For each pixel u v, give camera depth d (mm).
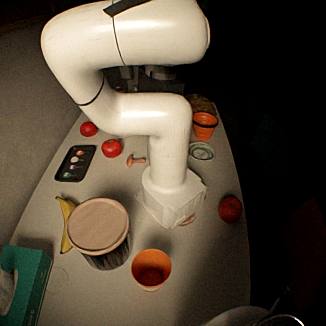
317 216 343
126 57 155
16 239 530
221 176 542
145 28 123
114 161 649
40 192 624
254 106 1565
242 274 369
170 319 350
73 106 859
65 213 515
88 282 430
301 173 424
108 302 396
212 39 3126
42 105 641
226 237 431
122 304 388
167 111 303
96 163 658
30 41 488
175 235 462
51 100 688
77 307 397
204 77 2784
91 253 343
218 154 597
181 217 455
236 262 389
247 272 368
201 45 127
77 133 791
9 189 546
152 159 406
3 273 368
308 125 1389
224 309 335
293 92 1223
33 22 441
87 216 395
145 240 469
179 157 371
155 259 385
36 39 511
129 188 571
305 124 1405
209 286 374
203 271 397
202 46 128
